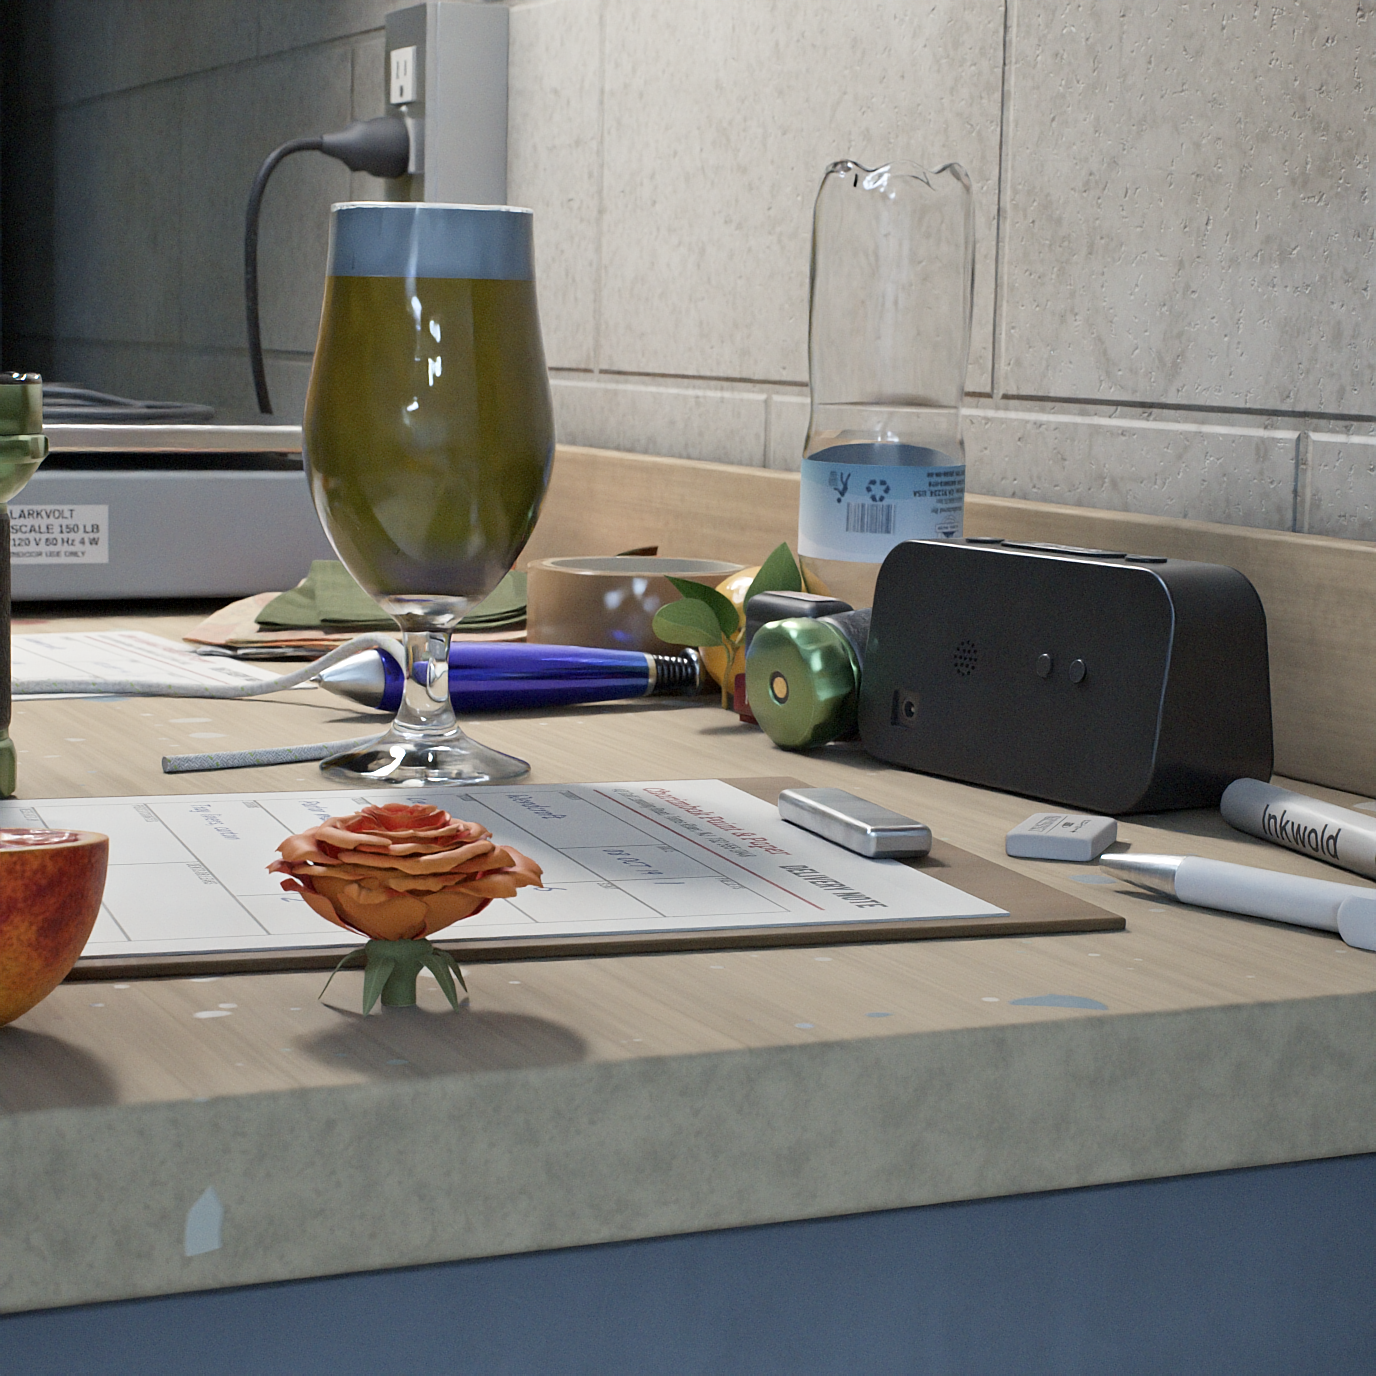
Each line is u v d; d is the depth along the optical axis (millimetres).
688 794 902
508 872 621
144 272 2378
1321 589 967
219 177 2177
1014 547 962
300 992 645
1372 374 974
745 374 1397
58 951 583
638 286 1505
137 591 1427
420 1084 575
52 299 2670
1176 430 1077
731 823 851
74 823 827
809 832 839
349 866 617
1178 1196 696
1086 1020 638
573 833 829
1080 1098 639
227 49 2148
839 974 675
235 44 2129
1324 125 993
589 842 815
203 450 1436
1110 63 1108
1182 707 887
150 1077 571
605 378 1546
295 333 2024
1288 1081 662
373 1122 572
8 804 856
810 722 1010
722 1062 602
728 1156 605
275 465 1496
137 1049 592
